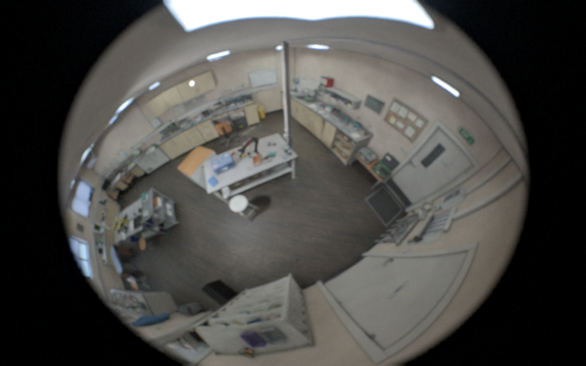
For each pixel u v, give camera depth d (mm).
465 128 667
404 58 429
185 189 2787
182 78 1958
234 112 3522
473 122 491
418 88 1061
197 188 2810
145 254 1585
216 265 1848
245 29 231
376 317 358
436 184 1547
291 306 776
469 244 261
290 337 340
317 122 3212
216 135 3686
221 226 2322
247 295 1231
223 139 3810
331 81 2484
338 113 2903
